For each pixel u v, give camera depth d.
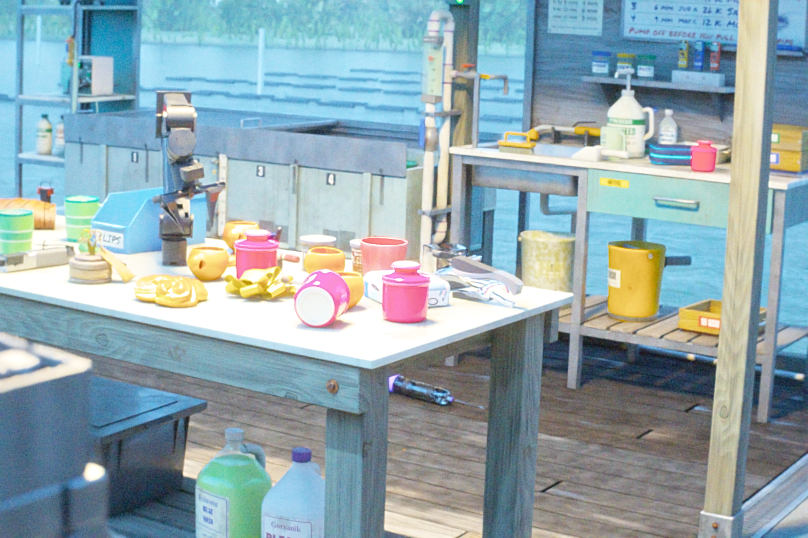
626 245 6.040
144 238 3.641
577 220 5.824
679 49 6.002
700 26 6.051
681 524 4.381
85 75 7.442
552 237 6.249
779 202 5.364
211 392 5.667
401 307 2.956
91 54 7.807
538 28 6.467
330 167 6.316
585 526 4.350
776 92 5.918
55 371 0.656
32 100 7.412
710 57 6.054
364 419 2.755
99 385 3.804
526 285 6.116
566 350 6.582
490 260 6.841
